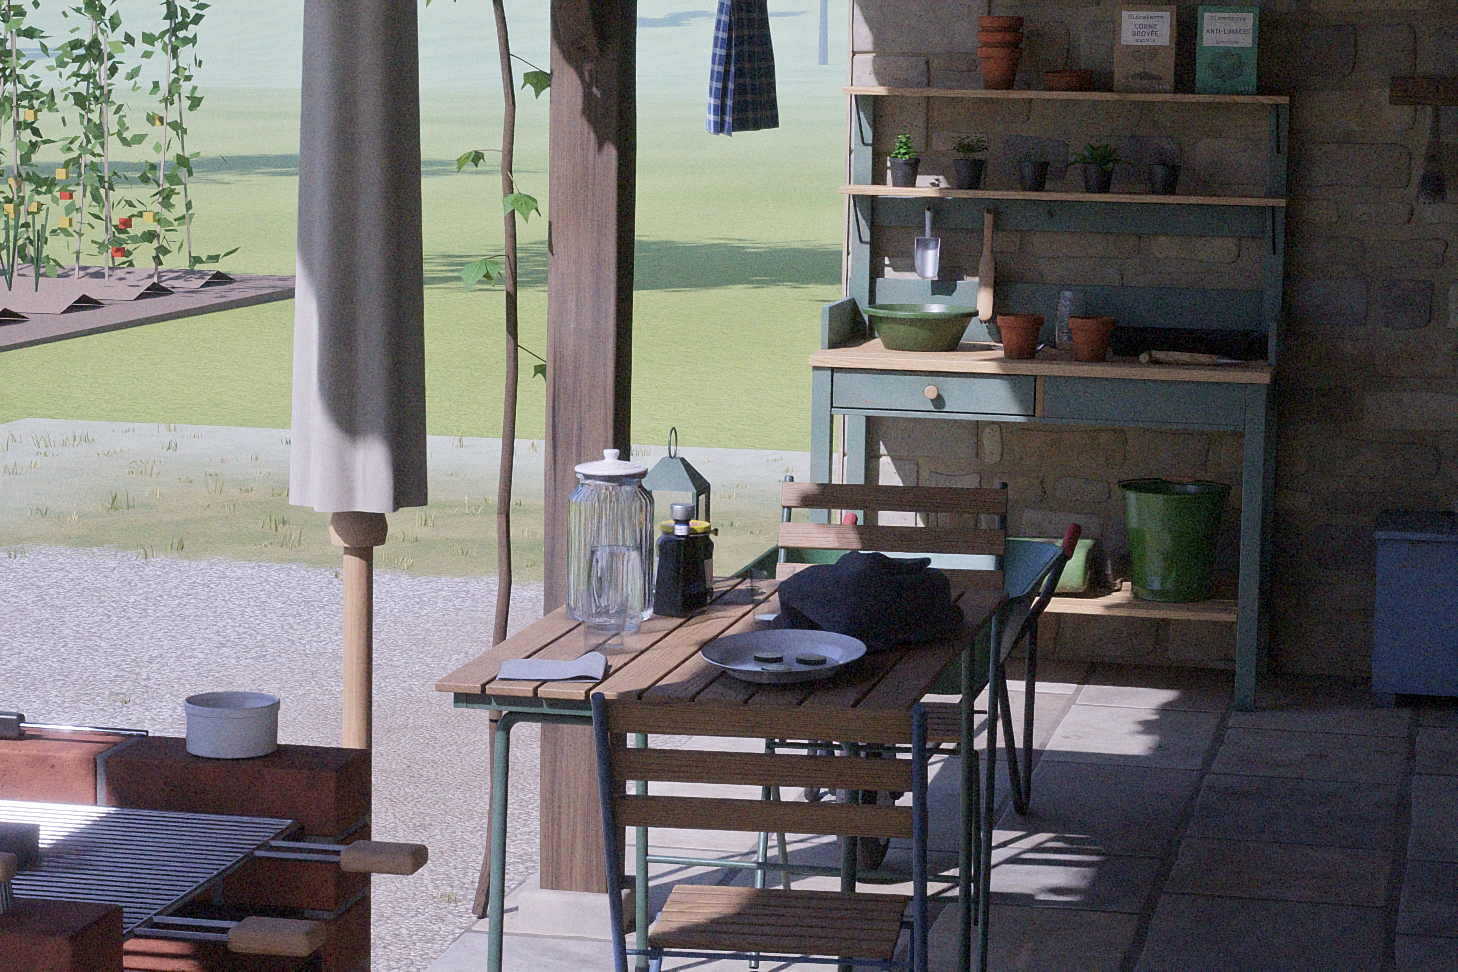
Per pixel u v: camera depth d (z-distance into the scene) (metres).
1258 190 9.157
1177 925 6.611
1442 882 6.991
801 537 6.492
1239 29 8.970
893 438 9.437
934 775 7.909
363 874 3.294
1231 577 9.293
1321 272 9.149
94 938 2.648
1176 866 7.081
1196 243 9.204
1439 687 8.769
